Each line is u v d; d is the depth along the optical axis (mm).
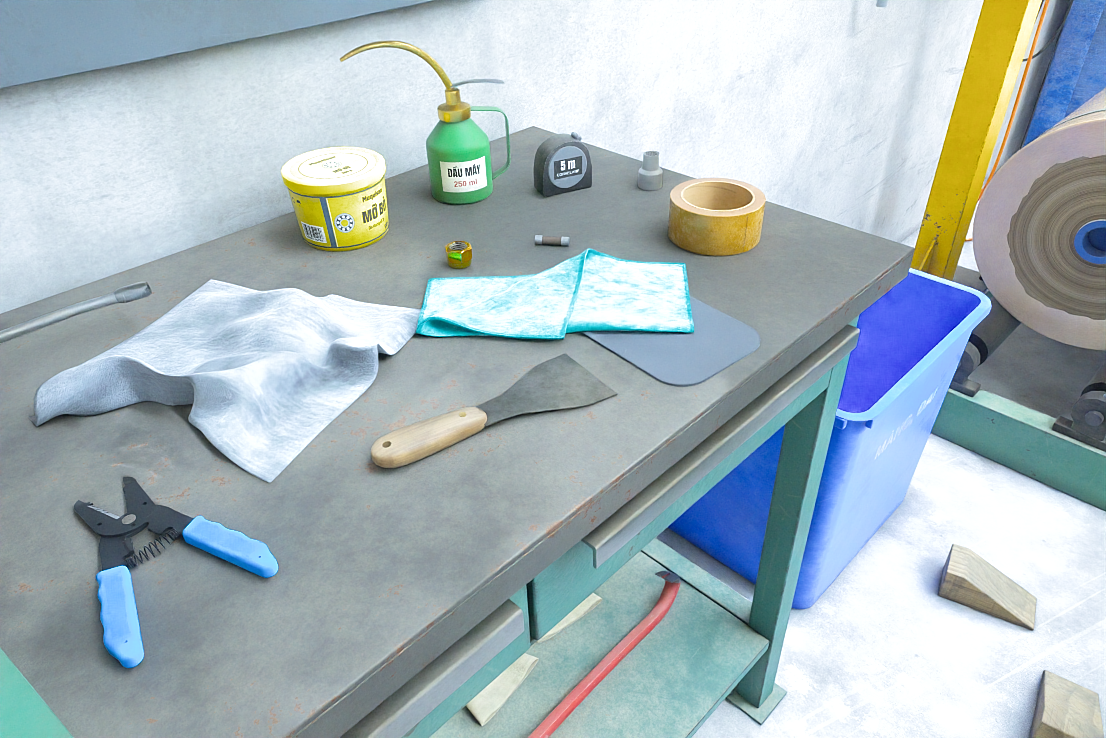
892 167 2372
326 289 824
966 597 1493
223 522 562
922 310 1542
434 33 1050
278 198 984
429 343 739
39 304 811
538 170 990
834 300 785
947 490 1749
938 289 1503
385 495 580
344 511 568
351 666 467
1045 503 1713
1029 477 1777
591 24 1249
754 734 1310
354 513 566
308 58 941
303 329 730
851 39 1874
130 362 655
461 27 1077
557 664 1207
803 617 1490
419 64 1052
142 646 473
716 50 1511
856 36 1886
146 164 859
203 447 627
